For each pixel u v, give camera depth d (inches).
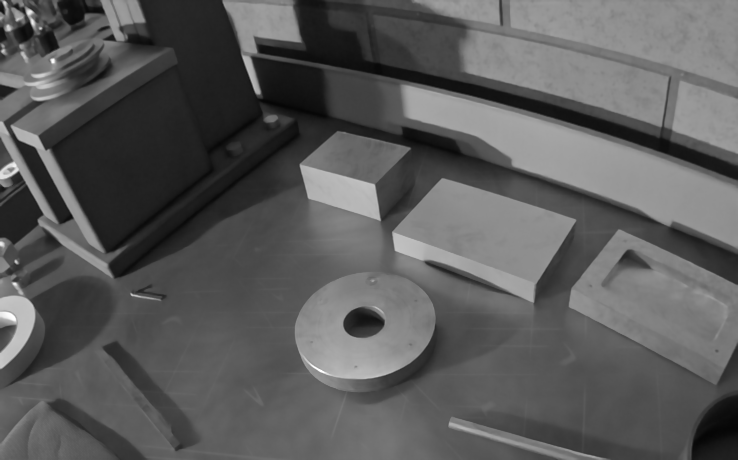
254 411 20.81
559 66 24.60
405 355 20.23
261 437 20.08
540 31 23.95
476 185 26.53
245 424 20.53
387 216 26.17
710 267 21.07
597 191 24.25
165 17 24.90
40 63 23.82
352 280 22.95
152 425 21.20
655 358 19.07
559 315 21.03
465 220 23.63
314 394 20.82
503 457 17.98
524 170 26.27
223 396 21.47
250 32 36.48
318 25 32.41
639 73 22.12
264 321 23.46
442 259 23.20
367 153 26.16
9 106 24.48
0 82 35.95
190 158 27.90
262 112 32.23
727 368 18.17
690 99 21.23
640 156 21.57
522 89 26.87
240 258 26.15
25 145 25.73
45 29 31.54
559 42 23.82
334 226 26.37
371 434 19.40
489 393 19.54
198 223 28.43
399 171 25.79
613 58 22.58
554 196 25.18
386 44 30.31
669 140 23.39
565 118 26.37
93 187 24.50
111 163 24.68
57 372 23.83
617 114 24.27
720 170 22.35
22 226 33.25
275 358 22.17
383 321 22.09
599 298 19.95
